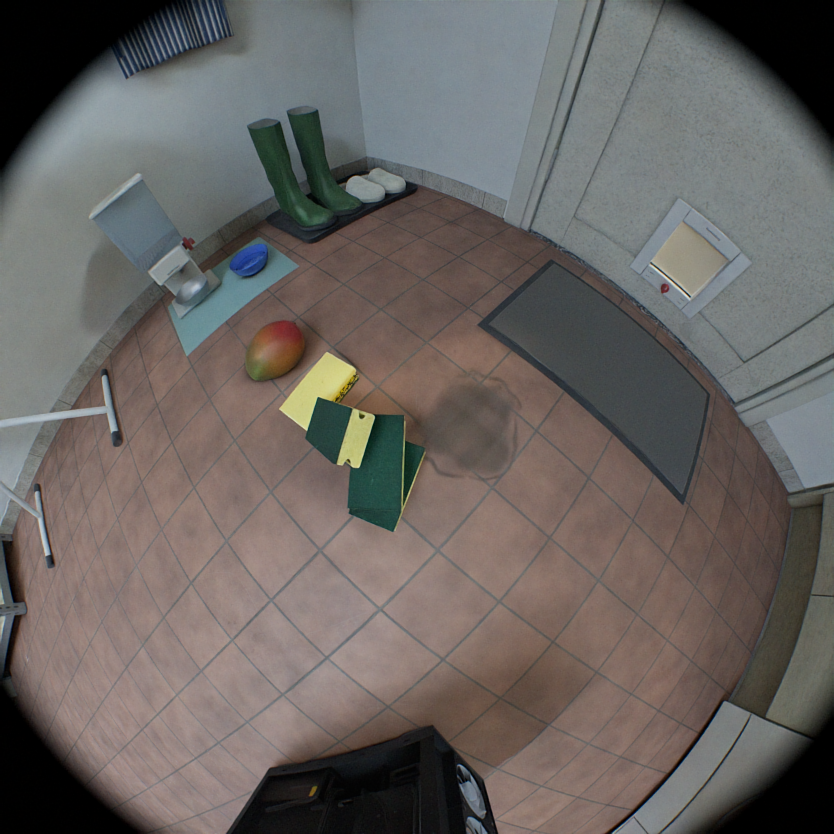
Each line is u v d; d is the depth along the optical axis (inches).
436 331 22.36
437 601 15.68
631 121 10.75
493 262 25.87
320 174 24.66
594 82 9.40
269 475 18.01
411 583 16.05
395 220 28.39
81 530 14.40
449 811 5.88
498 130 19.20
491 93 15.42
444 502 17.87
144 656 11.48
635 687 12.51
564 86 11.04
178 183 16.44
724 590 14.69
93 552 13.93
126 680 9.85
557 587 15.95
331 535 16.88
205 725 10.11
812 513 13.17
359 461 14.37
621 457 19.15
